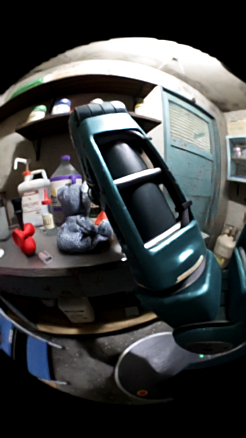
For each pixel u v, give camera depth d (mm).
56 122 305
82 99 375
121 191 80
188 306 57
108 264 271
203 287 56
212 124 792
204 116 727
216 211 1129
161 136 644
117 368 214
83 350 387
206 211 1159
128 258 96
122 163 78
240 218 1026
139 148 104
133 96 458
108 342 501
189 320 59
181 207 78
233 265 67
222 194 1088
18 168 393
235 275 56
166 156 709
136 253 67
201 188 1003
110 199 67
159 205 79
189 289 62
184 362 208
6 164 330
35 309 501
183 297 59
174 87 471
